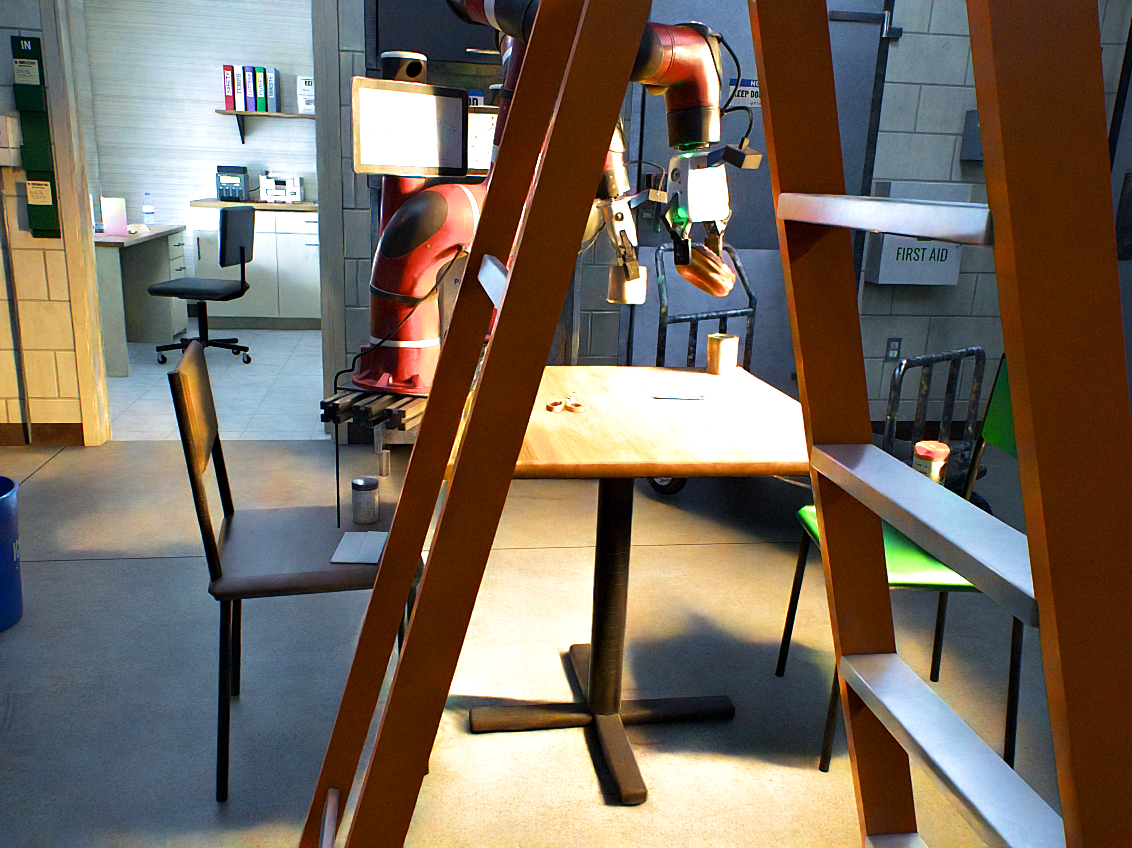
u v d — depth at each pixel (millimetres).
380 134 1709
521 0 1476
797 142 1039
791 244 1073
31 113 3684
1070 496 711
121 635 2468
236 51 6947
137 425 4376
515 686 2294
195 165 7102
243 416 4600
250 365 5741
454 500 671
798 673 2410
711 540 3266
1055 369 687
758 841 1796
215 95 7000
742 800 1911
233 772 1937
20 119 3690
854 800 1927
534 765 1994
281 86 7052
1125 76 3058
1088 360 689
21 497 3417
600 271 4192
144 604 2642
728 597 2828
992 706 2298
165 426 4378
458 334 1018
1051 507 711
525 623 2614
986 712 2271
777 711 2234
